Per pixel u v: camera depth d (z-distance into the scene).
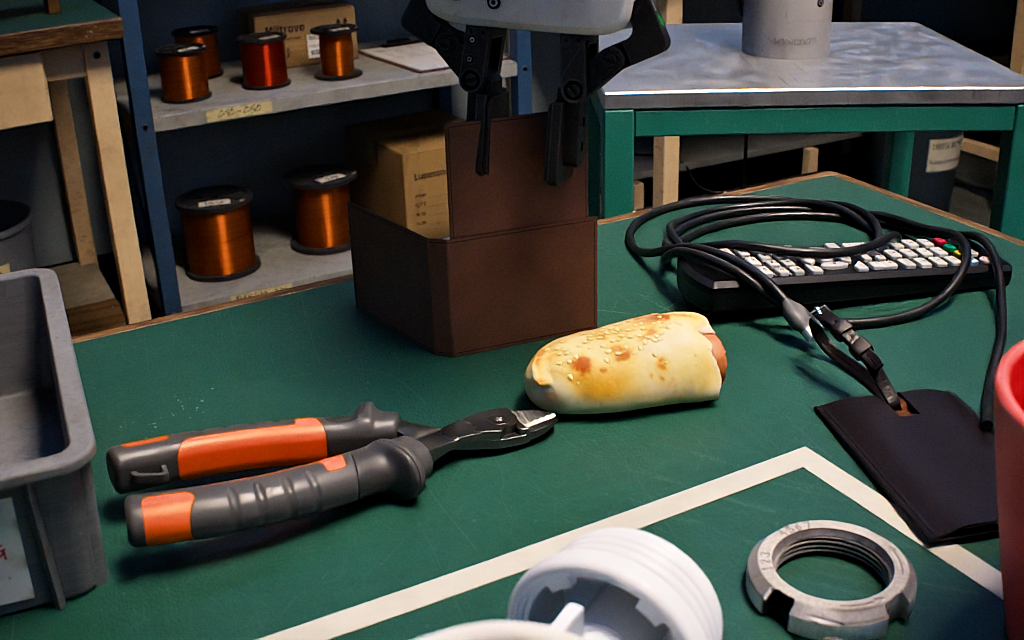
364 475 0.443
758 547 0.404
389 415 0.481
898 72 1.068
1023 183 1.050
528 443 0.497
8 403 0.539
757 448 0.488
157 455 0.444
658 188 2.386
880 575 0.400
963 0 3.620
